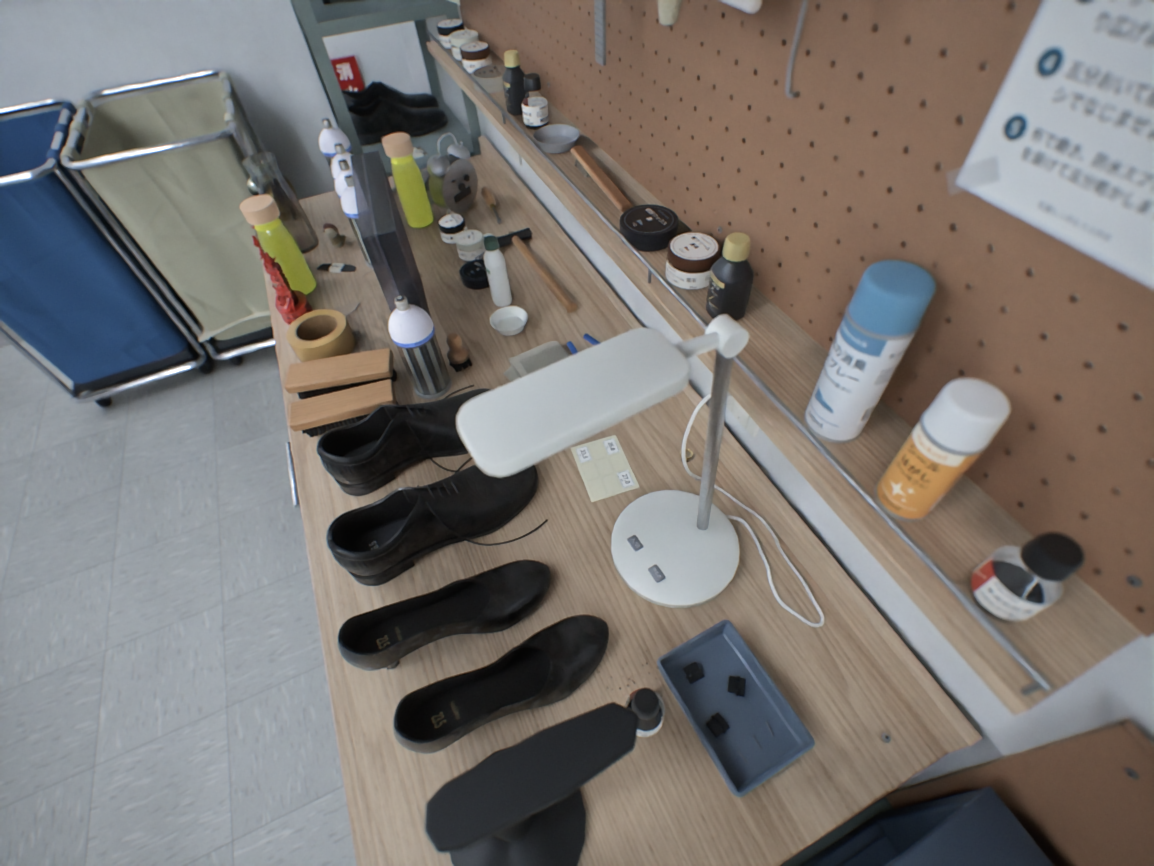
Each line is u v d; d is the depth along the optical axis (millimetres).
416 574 766
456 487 770
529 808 409
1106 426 353
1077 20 293
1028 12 313
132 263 1833
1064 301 349
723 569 726
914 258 436
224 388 2198
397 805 598
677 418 922
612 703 451
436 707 604
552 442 395
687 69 608
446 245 1280
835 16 423
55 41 1814
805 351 597
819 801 583
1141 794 423
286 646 1540
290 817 1288
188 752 1384
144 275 1880
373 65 2227
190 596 1647
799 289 571
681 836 569
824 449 483
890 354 431
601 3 637
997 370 406
